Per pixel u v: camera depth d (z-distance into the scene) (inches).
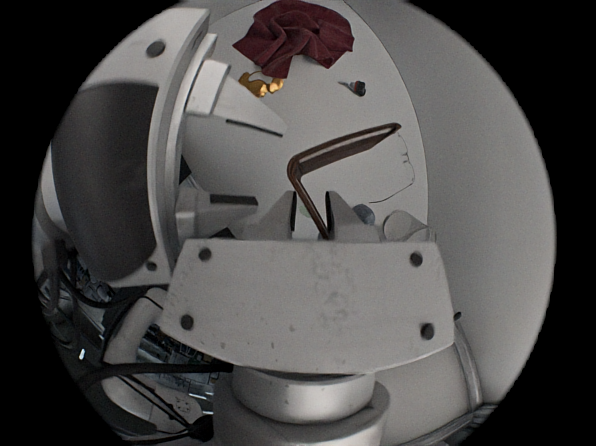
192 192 2.82
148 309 6.41
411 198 13.09
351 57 5.60
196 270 2.06
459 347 6.39
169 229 2.43
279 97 8.74
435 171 9.62
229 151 11.52
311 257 2.03
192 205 2.49
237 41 4.30
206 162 11.99
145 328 5.59
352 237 2.65
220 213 2.93
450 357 6.93
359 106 8.69
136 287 83.67
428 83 3.75
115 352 2.14
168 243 2.41
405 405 5.99
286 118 9.90
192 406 3.47
